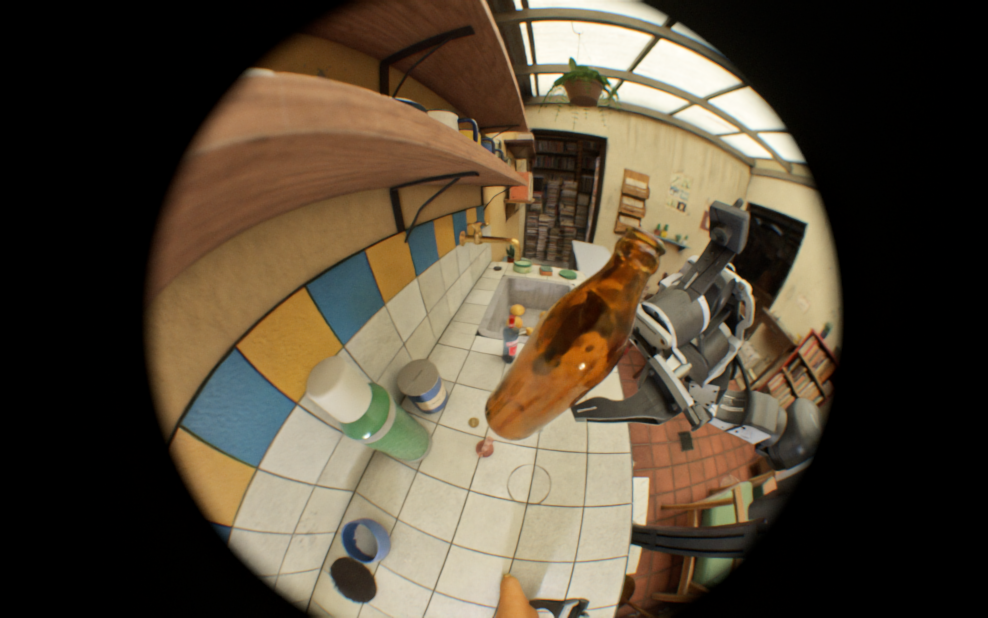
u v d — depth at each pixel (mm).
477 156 144
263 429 81
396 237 302
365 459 250
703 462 542
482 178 334
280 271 118
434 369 347
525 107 1206
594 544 129
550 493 228
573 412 110
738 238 50
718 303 86
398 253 319
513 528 181
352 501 181
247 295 81
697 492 393
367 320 270
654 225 1646
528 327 771
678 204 1322
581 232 3133
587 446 294
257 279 90
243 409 63
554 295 868
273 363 112
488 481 255
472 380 441
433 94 225
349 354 239
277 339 119
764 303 1063
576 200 2966
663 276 1024
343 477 185
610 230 1927
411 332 407
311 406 160
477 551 146
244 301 78
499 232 1184
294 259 133
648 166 1219
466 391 416
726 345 97
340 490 168
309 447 140
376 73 88
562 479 247
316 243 158
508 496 231
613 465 248
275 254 107
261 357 97
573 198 2730
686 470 570
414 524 176
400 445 207
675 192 1250
